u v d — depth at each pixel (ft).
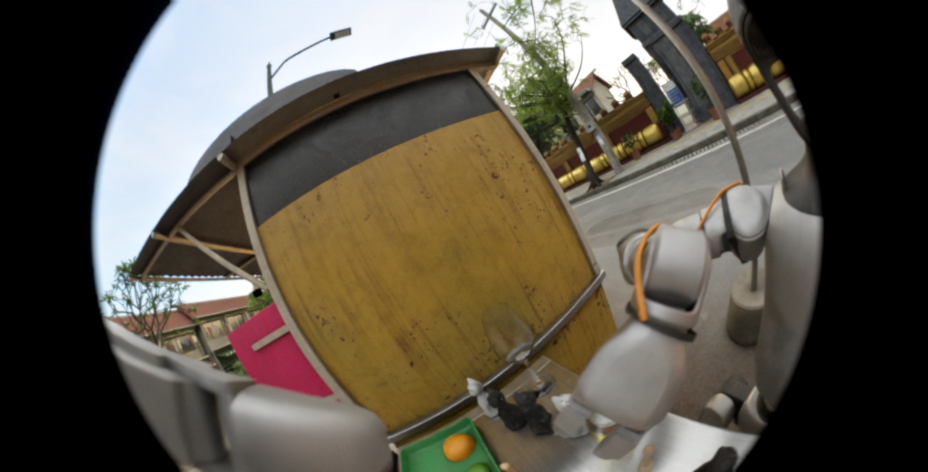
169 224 0.794
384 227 1.708
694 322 0.205
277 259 1.398
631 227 7.671
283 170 1.519
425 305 1.686
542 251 2.061
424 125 1.962
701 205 4.223
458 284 1.788
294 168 1.555
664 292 0.281
